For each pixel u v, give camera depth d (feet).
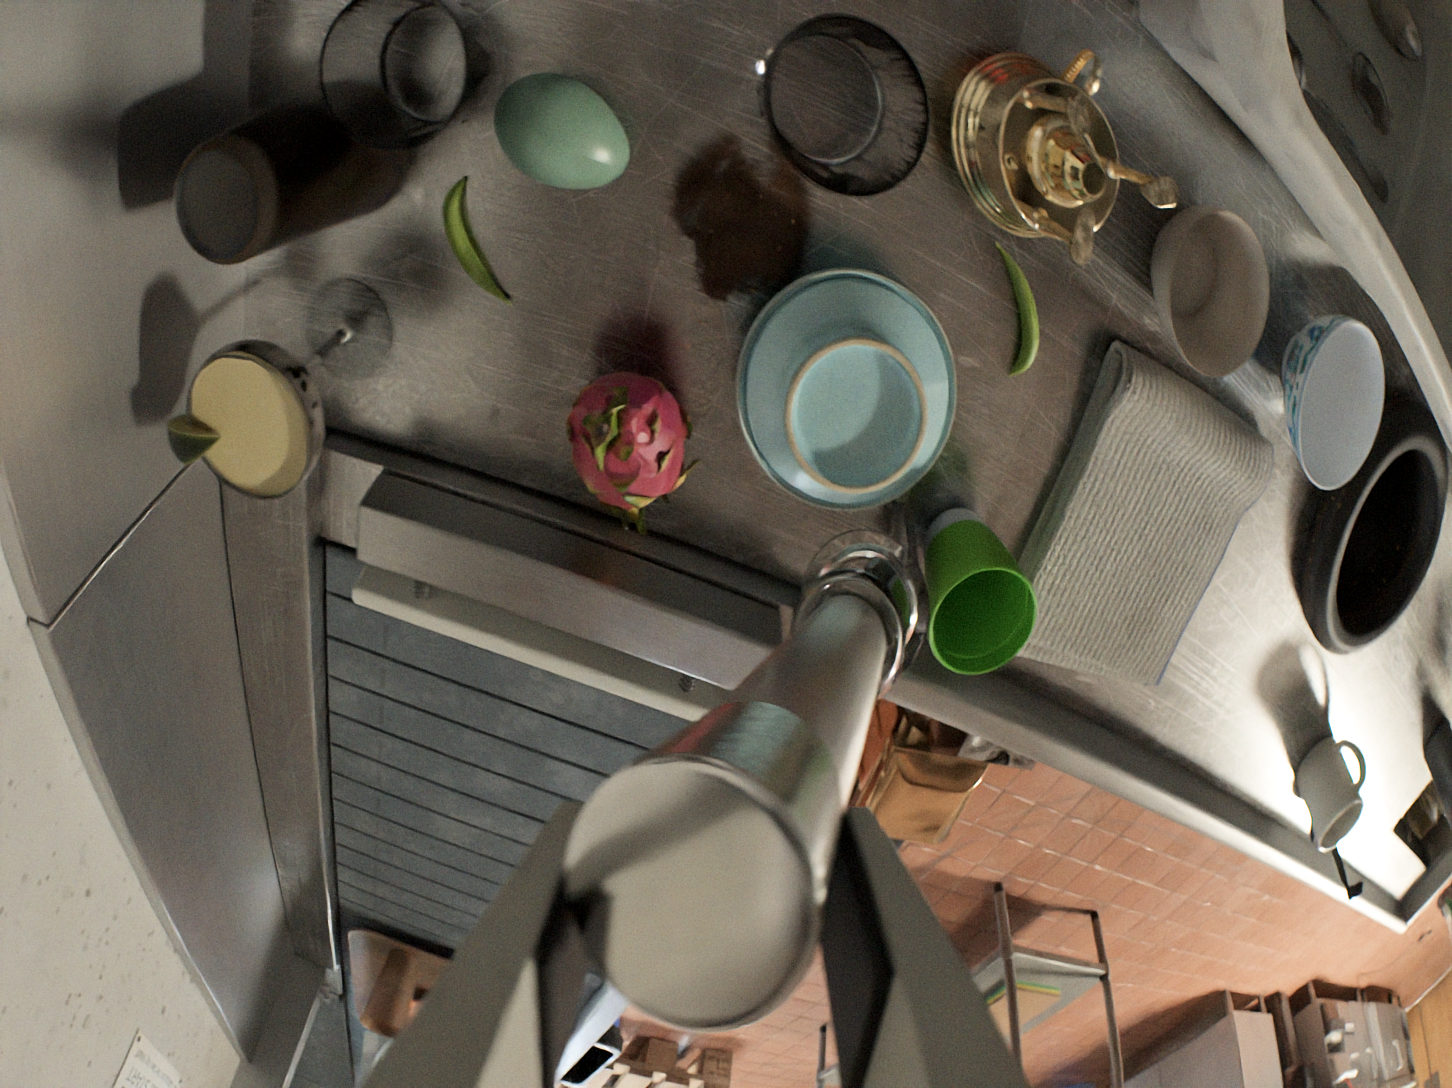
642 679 1.740
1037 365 1.094
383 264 1.417
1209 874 5.160
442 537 1.575
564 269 1.329
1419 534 0.574
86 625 1.312
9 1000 1.287
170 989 2.281
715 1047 10.586
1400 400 0.488
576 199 1.230
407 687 2.162
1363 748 1.048
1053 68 0.678
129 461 1.303
